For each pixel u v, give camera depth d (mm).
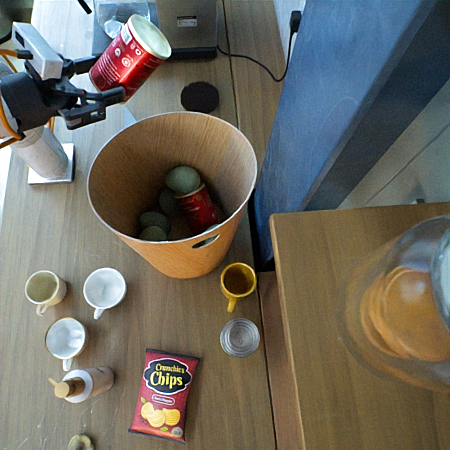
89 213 857
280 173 578
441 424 311
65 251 823
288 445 704
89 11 949
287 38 990
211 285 808
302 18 401
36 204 860
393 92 403
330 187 649
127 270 813
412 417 312
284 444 705
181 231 834
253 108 974
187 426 710
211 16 883
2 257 814
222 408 724
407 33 214
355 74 282
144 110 961
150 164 704
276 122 578
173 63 1018
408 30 212
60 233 837
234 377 744
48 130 783
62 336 748
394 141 510
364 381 321
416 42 333
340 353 329
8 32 2158
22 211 853
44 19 1064
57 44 1032
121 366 744
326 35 335
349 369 324
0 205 1814
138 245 493
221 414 720
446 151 403
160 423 675
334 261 358
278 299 802
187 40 947
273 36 1066
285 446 704
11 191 870
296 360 326
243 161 587
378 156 550
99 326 770
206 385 737
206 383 739
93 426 705
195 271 717
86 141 923
